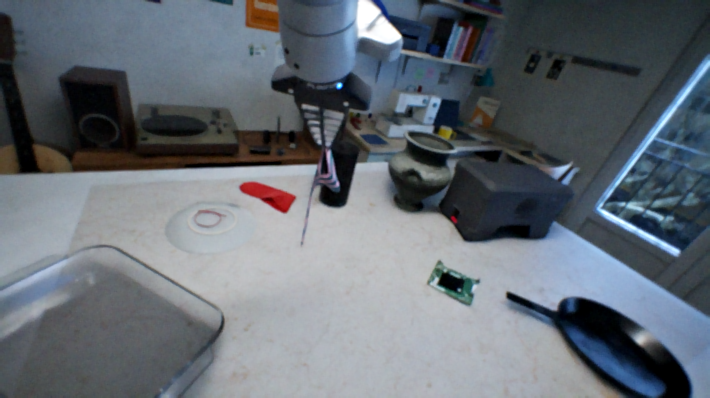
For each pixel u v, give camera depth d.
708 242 1.715
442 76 2.445
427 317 0.677
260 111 1.947
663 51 1.807
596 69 2.092
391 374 0.551
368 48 0.302
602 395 0.599
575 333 0.715
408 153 0.977
